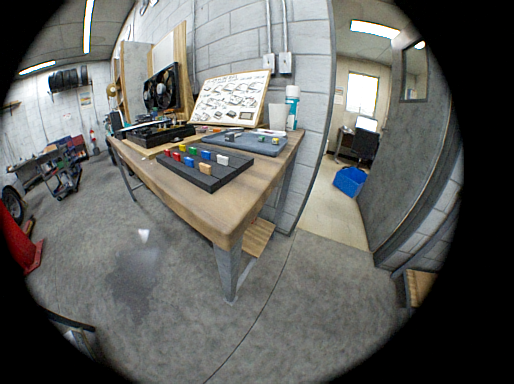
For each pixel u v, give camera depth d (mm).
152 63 947
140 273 640
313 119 557
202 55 761
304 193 741
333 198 1329
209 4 511
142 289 542
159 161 219
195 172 165
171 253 830
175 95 826
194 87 876
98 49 1709
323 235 907
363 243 717
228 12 499
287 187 718
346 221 986
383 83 1300
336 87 2063
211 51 709
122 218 1081
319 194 1426
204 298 560
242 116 530
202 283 648
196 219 122
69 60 1325
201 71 834
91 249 677
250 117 509
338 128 2418
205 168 156
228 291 360
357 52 1252
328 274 600
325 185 1592
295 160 651
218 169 172
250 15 454
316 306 435
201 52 753
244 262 789
